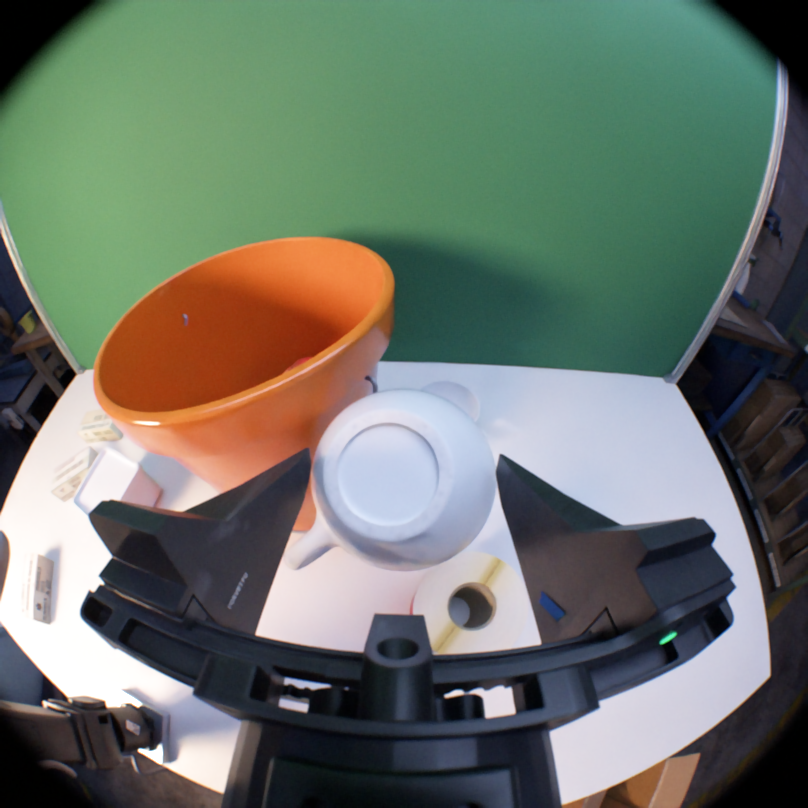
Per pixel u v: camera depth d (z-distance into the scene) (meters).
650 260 0.370
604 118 0.225
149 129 0.218
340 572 0.327
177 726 0.162
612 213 0.328
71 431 0.439
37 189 0.195
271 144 0.282
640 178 0.276
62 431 0.437
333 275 0.305
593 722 0.183
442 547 0.110
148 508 0.053
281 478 0.097
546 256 0.398
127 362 0.204
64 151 0.173
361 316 0.306
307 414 0.166
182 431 0.132
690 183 0.251
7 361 1.044
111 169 0.243
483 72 0.211
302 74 0.212
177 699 0.189
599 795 0.201
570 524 0.072
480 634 0.202
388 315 0.199
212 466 0.183
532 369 0.565
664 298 0.417
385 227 0.382
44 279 0.350
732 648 0.181
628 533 0.050
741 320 0.754
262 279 0.317
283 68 0.201
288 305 0.346
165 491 0.379
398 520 0.104
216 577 0.062
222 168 0.296
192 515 0.063
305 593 0.308
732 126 0.140
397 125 0.274
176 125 0.229
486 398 0.513
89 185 0.247
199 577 0.056
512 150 0.288
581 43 0.148
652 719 0.160
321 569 0.329
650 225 0.326
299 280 0.323
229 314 0.323
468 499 0.109
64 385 1.663
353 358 0.172
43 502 0.318
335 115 0.261
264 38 0.161
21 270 0.296
